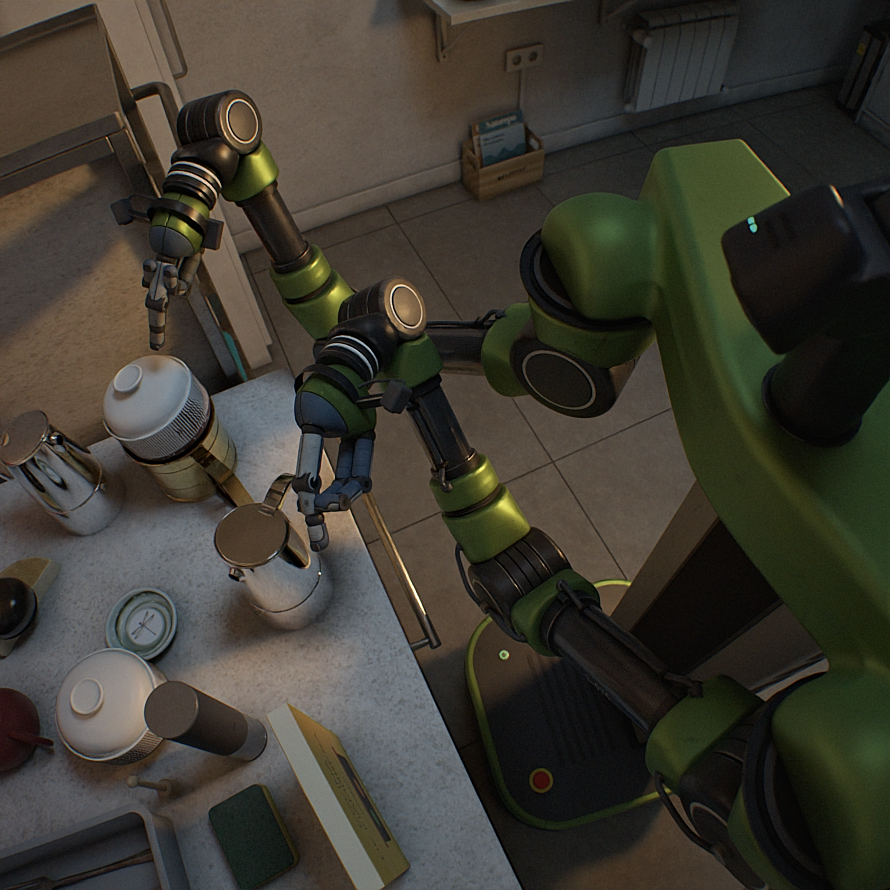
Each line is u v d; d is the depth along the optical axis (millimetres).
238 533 658
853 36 2845
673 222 495
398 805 677
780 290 279
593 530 1803
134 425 729
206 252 1711
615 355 563
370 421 633
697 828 458
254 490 887
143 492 892
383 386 701
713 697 498
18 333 768
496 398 2048
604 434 1964
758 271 283
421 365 686
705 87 2605
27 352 796
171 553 843
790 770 344
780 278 277
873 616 337
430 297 2284
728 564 742
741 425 395
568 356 595
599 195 531
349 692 743
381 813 673
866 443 378
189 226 656
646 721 532
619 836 1400
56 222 681
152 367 756
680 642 939
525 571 713
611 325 539
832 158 2680
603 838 1400
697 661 890
